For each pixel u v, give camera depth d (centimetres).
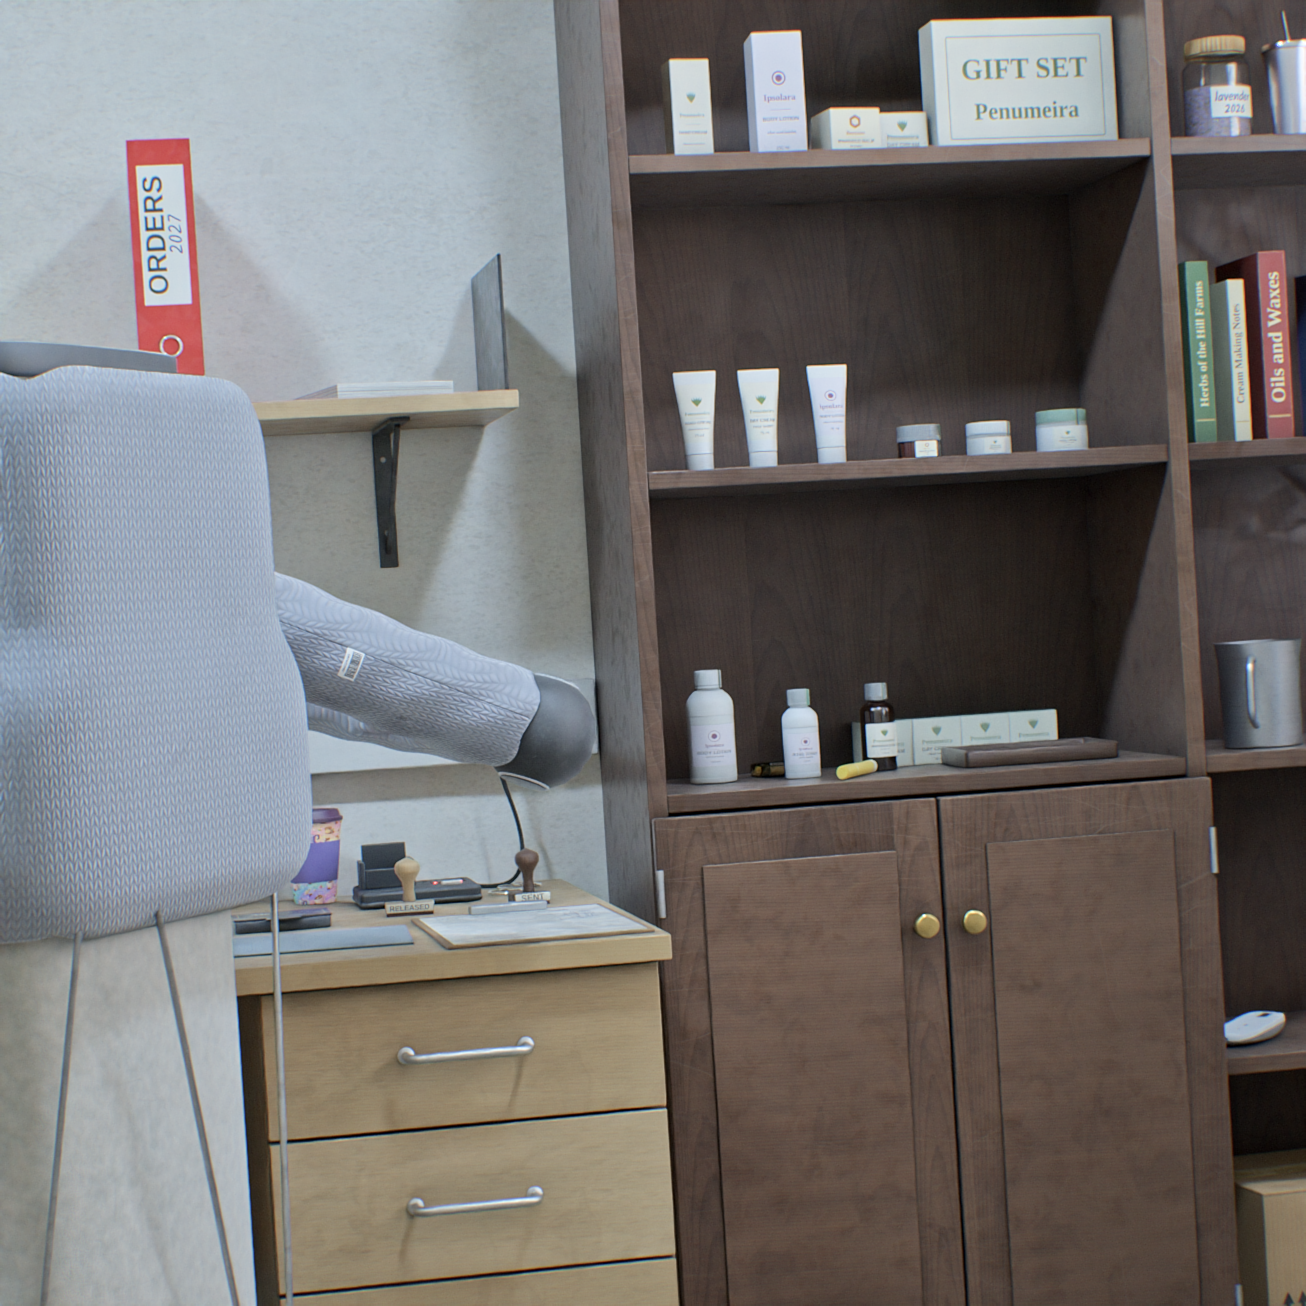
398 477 382.8
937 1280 359.3
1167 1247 364.2
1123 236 376.8
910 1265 358.2
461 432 384.2
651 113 386.0
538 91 385.6
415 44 382.6
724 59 387.7
